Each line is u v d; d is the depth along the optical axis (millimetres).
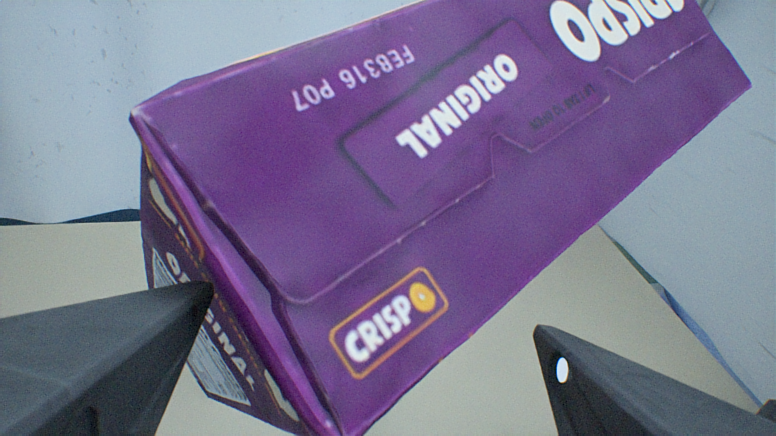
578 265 791
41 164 605
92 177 650
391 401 77
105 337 62
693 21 144
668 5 141
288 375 74
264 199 78
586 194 107
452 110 98
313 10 584
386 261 84
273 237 77
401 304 83
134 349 62
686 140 127
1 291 564
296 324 75
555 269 773
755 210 647
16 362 52
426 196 90
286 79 86
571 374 84
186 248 104
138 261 634
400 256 85
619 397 69
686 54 139
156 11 538
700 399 71
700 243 725
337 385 75
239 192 77
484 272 91
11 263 597
